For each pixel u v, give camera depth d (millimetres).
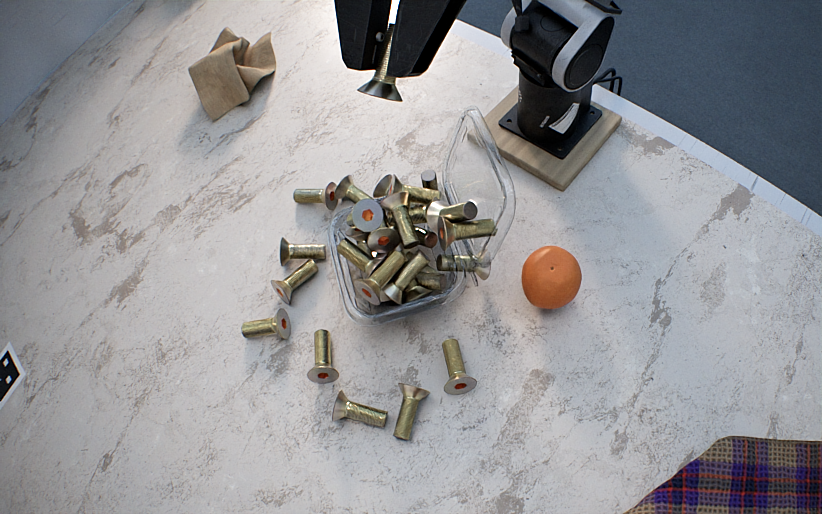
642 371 578
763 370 573
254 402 571
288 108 747
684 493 507
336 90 757
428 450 549
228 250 651
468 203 531
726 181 679
